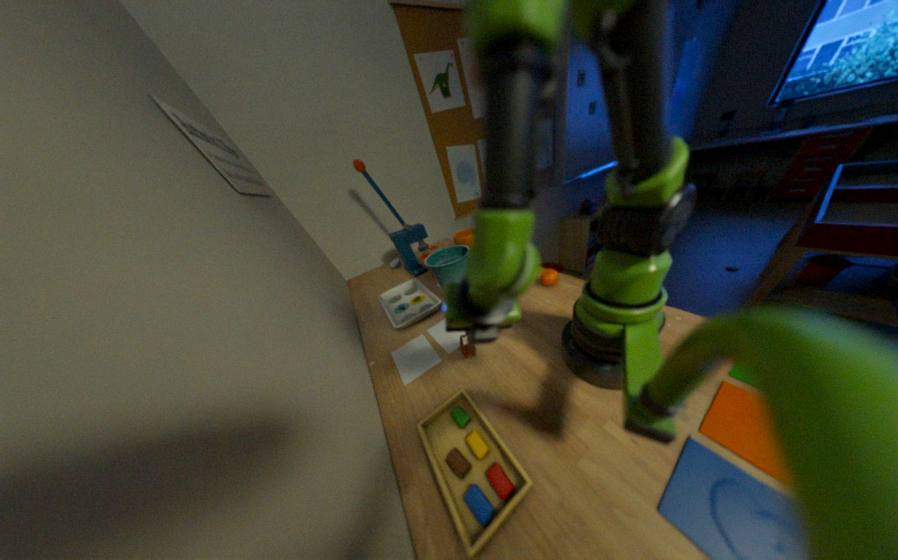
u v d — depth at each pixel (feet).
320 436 0.766
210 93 2.178
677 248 7.399
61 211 0.466
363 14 2.566
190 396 0.473
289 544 0.471
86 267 0.445
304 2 2.285
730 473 0.809
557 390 1.237
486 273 0.468
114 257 0.507
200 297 0.662
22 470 0.261
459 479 0.978
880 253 3.023
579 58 4.588
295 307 1.227
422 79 3.140
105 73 0.938
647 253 0.748
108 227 0.537
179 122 1.278
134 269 0.532
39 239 0.405
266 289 1.055
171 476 0.372
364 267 3.795
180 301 0.592
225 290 0.784
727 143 8.777
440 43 3.092
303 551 0.488
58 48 0.768
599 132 6.015
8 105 0.500
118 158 0.706
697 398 1.046
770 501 0.734
